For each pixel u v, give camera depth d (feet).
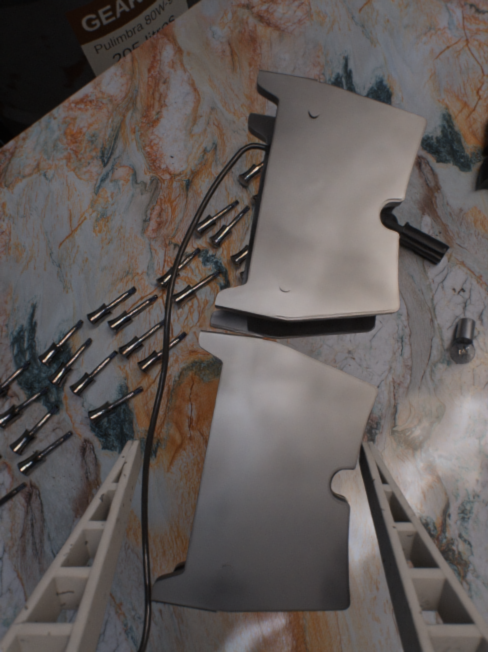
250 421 0.586
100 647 1.526
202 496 0.575
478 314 1.717
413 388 1.665
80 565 0.516
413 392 1.661
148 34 3.151
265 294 0.604
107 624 1.543
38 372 1.804
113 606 1.556
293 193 0.620
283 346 0.599
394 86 2.019
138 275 1.879
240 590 0.563
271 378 0.592
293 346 1.745
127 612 1.547
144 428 1.709
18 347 1.839
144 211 1.958
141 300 1.849
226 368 0.593
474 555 1.505
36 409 1.764
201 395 1.724
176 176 1.991
